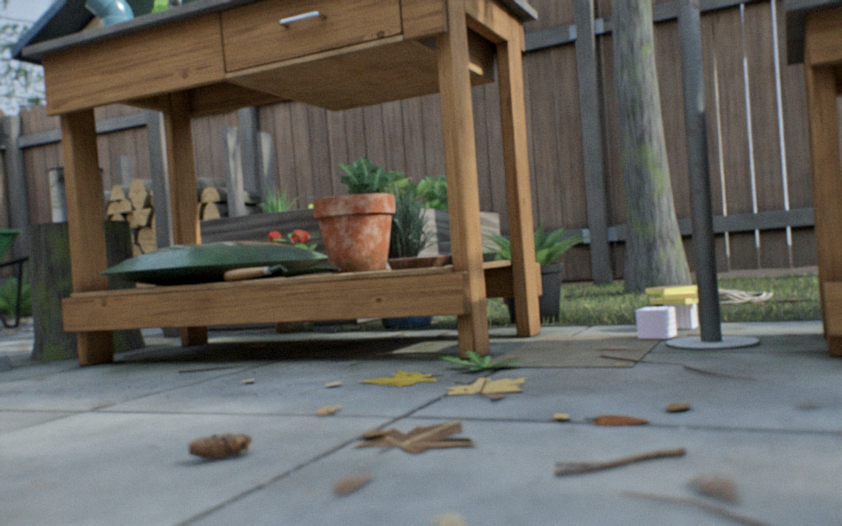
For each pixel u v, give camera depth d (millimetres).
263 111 5263
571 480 717
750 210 3918
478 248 1628
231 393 1397
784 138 3840
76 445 1059
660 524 593
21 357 2522
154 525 687
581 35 4177
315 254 2237
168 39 1857
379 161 4871
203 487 794
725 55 3948
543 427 935
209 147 5485
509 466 777
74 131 2085
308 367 1668
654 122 3176
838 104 3732
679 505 632
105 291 1983
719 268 3989
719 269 3990
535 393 1159
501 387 1219
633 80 3166
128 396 1466
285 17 1705
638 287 3178
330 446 923
